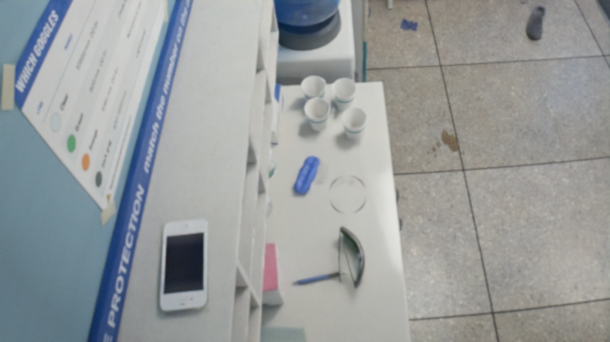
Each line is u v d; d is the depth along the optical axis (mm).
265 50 1175
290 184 1406
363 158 1460
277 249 1183
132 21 802
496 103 2650
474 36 3014
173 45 965
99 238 635
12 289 442
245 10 1095
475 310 1899
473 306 1912
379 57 2920
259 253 948
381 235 1288
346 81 1579
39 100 524
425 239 2132
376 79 2803
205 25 1065
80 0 632
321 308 1156
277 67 1688
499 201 2244
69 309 539
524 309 1888
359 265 1231
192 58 998
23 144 489
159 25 930
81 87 621
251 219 876
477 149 2452
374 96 1624
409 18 3145
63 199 556
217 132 869
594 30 3009
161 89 884
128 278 679
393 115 2623
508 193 2270
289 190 1392
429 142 2495
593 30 3010
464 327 1854
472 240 2117
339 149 1485
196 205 769
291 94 1641
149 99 848
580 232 2107
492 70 2816
